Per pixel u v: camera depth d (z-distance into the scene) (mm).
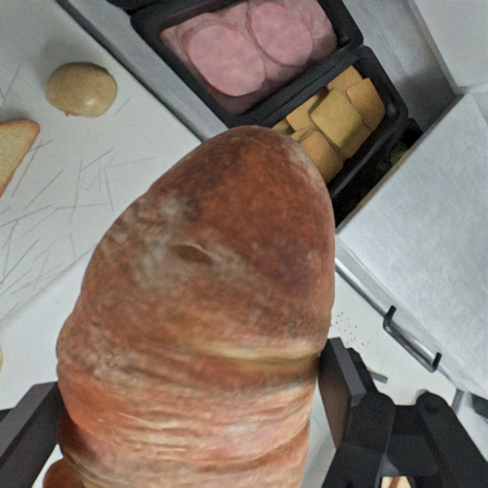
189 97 393
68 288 313
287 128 535
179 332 82
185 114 389
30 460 81
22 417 81
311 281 110
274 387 102
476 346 673
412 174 543
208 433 91
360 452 80
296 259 105
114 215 342
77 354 81
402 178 528
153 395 83
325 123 568
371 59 630
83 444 84
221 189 99
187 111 390
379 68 642
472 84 585
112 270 83
